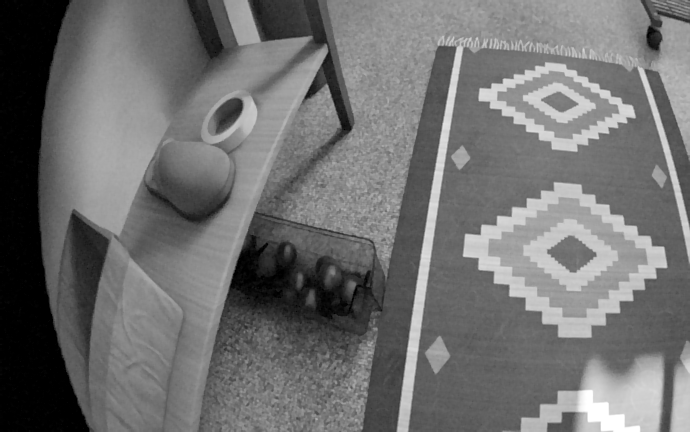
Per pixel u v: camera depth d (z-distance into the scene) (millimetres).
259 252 614
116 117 384
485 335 553
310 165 747
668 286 585
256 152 478
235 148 484
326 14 597
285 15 695
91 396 110
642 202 684
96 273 280
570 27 1033
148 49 450
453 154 751
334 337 550
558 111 821
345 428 470
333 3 1150
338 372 519
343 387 506
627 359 520
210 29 596
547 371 519
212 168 401
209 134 469
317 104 854
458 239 646
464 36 995
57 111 178
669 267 605
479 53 940
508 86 866
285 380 502
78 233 237
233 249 392
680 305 563
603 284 594
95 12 247
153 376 250
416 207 682
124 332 212
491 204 685
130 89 416
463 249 635
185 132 513
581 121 804
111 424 135
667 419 456
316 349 537
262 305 572
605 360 522
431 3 1108
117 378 179
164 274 362
